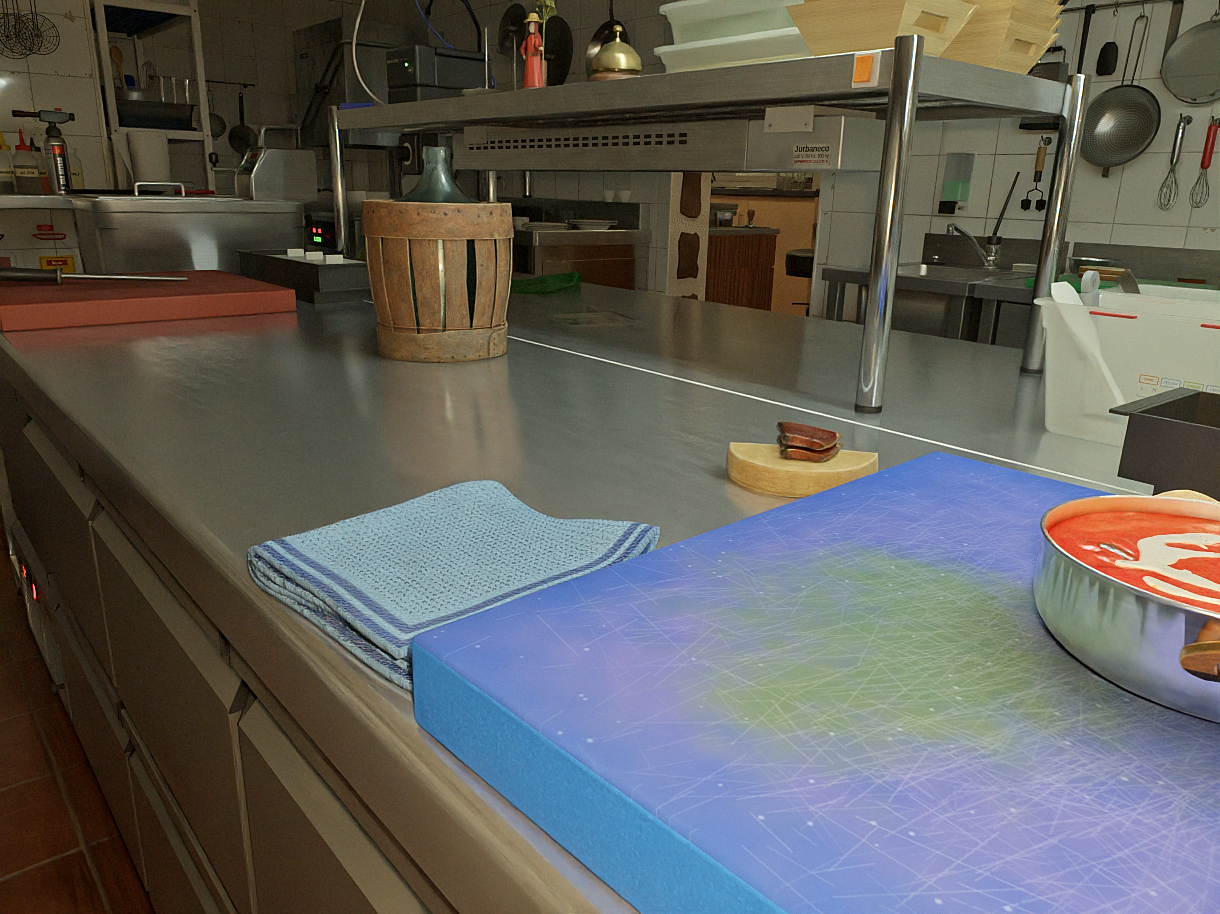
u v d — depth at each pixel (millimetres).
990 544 554
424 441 921
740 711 369
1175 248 2572
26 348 1354
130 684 1077
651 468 852
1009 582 500
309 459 852
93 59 3272
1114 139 2655
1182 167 2541
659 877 313
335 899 586
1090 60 2676
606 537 602
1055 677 402
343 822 582
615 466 855
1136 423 750
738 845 294
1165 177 2578
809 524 579
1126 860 291
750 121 1345
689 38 1456
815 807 313
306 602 544
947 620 453
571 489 787
